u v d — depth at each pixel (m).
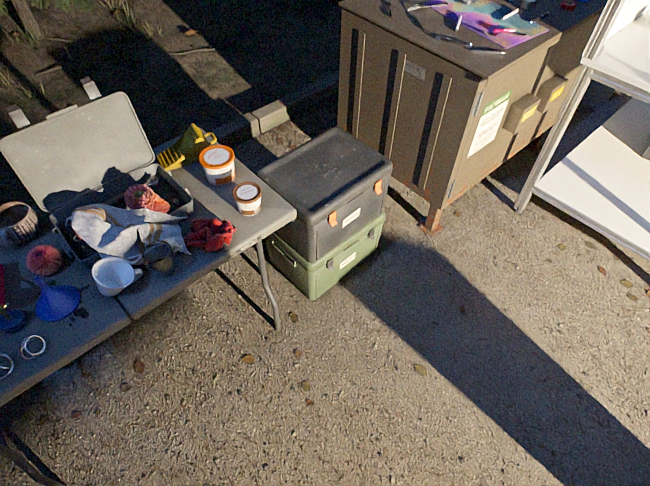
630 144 2.540
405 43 1.867
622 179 2.359
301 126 2.982
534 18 1.939
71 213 1.420
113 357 1.956
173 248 1.345
